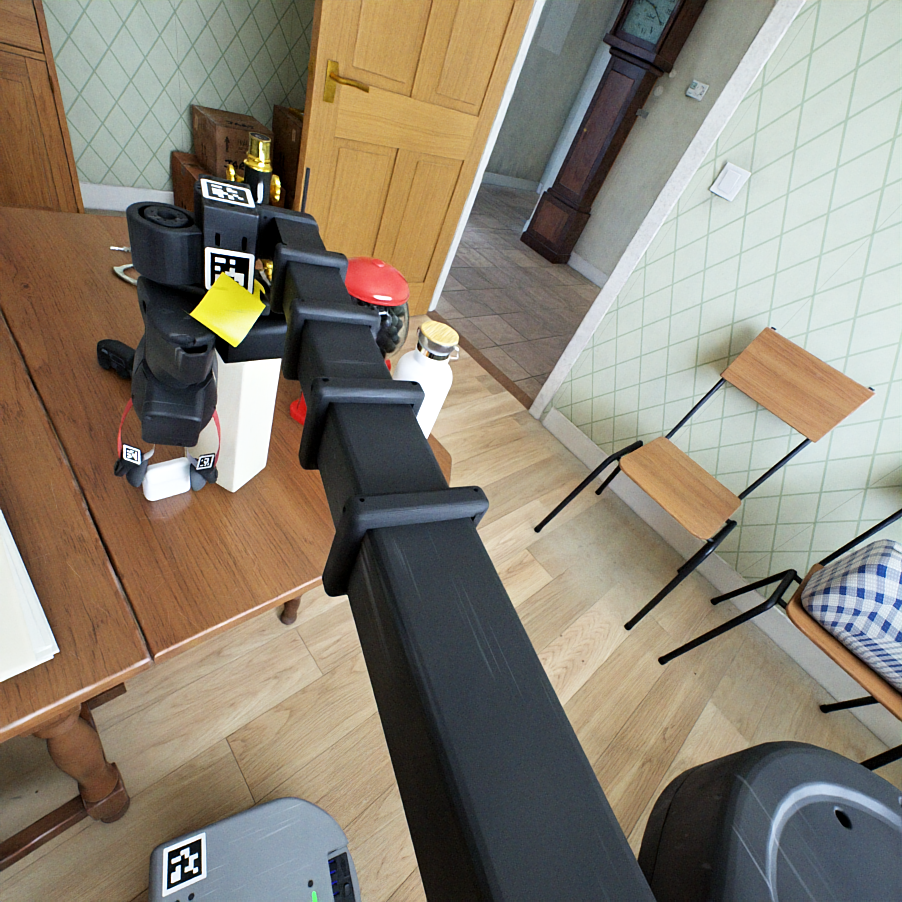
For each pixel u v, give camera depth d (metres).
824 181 1.406
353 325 0.269
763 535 1.779
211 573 0.530
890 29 1.254
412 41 1.654
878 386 1.439
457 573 0.169
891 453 1.460
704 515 1.490
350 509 0.166
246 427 0.550
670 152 3.641
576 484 2.128
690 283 1.727
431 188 2.152
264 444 0.619
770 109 1.451
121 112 2.193
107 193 2.351
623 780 1.279
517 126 5.403
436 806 0.129
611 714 1.401
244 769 1.021
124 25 2.021
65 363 0.668
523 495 1.954
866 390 1.396
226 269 0.320
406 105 1.793
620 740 1.354
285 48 2.402
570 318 3.530
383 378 0.243
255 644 1.203
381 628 0.160
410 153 1.948
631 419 2.035
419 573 0.163
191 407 0.372
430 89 1.814
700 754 1.409
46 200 1.893
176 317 0.326
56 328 0.708
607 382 2.069
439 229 2.377
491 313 3.111
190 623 0.487
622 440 2.092
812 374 1.469
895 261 1.347
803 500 1.656
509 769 0.129
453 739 0.129
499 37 1.873
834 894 0.140
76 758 0.613
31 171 1.812
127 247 0.910
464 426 2.147
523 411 2.403
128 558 0.511
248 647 1.192
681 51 3.437
